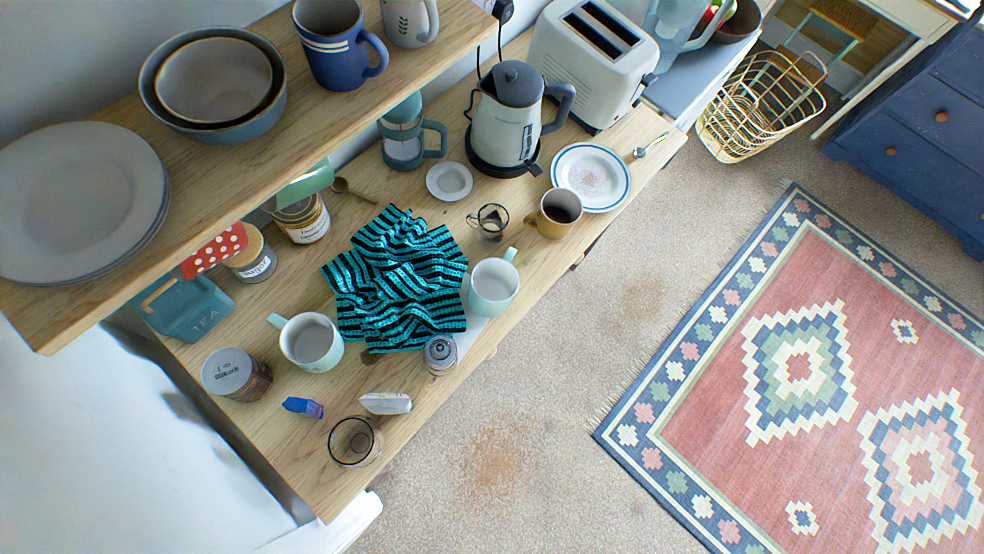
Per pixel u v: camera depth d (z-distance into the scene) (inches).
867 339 77.82
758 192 87.31
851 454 70.24
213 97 22.79
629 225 81.60
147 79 20.69
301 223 34.58
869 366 76.00
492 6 39.96
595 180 43.23
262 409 33.08
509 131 37.74
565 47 40.34
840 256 83.58
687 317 75.88
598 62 39.05
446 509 61.93
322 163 27.69
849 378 74.85
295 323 32.95
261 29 25.46
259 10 25.56
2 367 18.25
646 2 47.37
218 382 29.35
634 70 39.05
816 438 70.60
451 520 61.51
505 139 38.49
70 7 19.17
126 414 23.62
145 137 22.21
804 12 93.83
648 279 78.00
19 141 20.11
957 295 83.30
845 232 85.68
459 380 35.28
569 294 75.47
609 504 64.26
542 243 40.44
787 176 89.50
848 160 90.09
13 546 12.31
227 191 21.60
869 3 72.70
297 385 33.93
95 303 19.09
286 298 36.26
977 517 68.66
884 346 77.66
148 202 19.75
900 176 86.14
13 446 15.27
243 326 35.11
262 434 32.47
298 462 32.05
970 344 79.57
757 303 78.21
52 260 18.63
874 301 80.76
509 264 35.43
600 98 41.23
